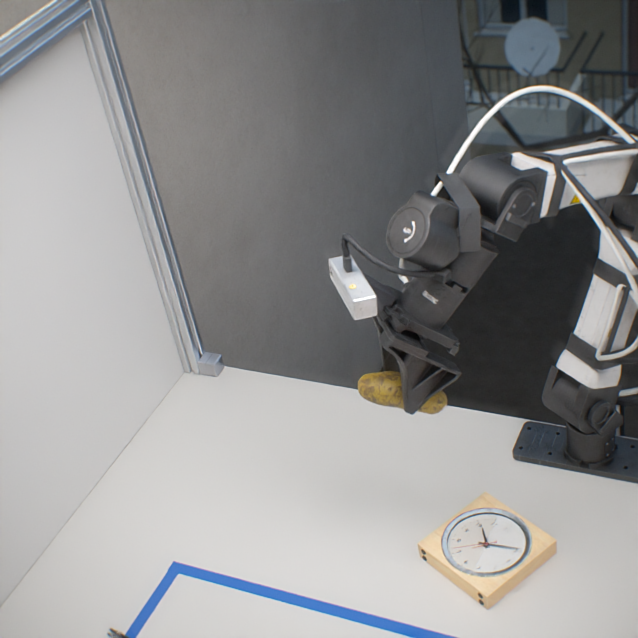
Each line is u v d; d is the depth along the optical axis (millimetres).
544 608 1330
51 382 1494
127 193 1590
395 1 2721
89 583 1471
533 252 3306
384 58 2710
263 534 1492
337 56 2479
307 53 2349
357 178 2665
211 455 1630
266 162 2256
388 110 2776
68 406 1534
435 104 3059
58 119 1434
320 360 2620
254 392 1727
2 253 1374
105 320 1584
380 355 2954
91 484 1607
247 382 1749
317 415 1663
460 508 1475
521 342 2989
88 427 1582
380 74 2702
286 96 2293
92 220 1526
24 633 1421
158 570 1470
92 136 1501
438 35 3008
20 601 1464
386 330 1170
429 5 2920
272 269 2343
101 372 1592
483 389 2864
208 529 1514
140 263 1642
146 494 1586
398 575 1402
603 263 1358
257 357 2337
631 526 1407
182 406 1727
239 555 1469
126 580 1465
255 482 1572
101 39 1443
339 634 1345
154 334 1701
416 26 2862
